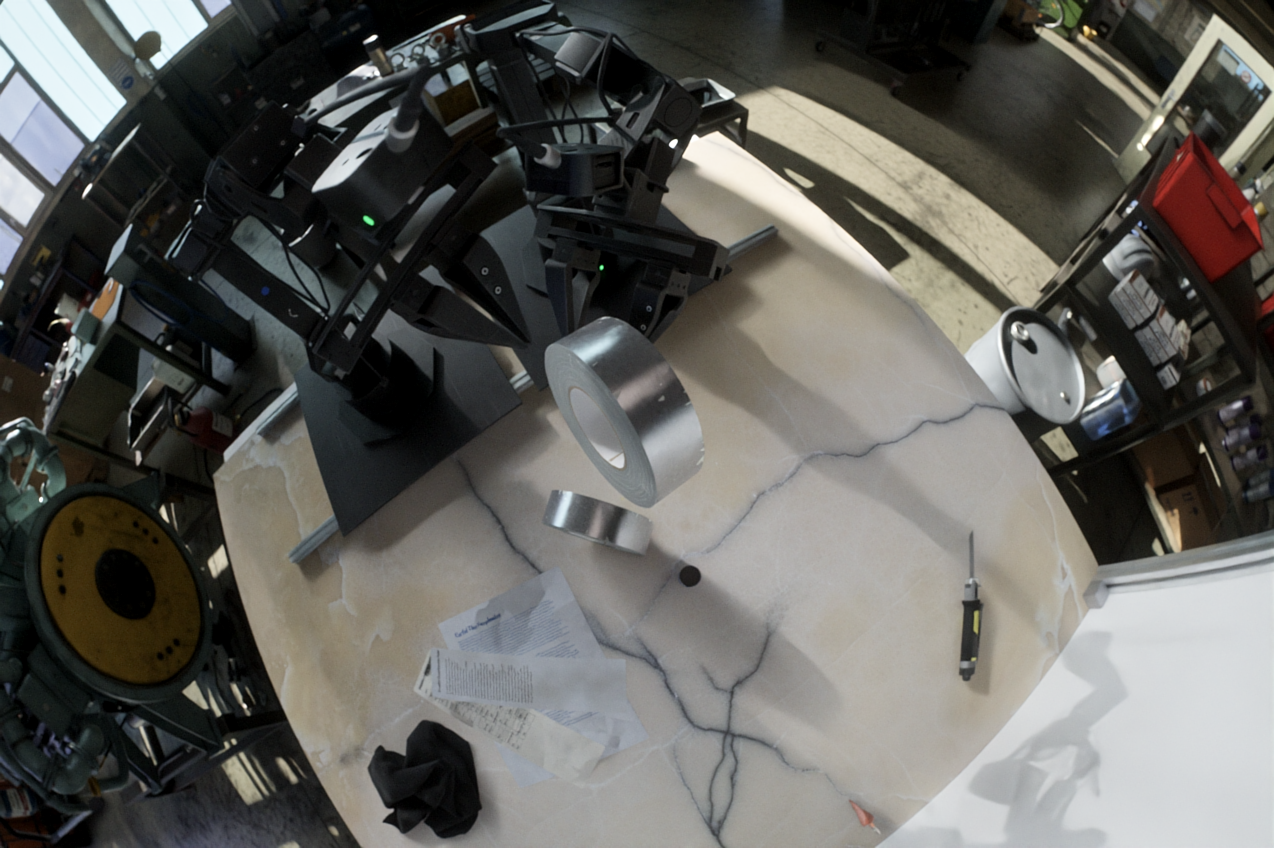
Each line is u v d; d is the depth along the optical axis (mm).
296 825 1202
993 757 450
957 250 1757
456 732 571
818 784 511
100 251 2436
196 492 1365
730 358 707
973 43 2577
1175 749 172
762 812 506
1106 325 874
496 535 655
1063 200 1867
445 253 226
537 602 623
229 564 1405
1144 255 803
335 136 171
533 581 629
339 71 3081
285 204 155
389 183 128
